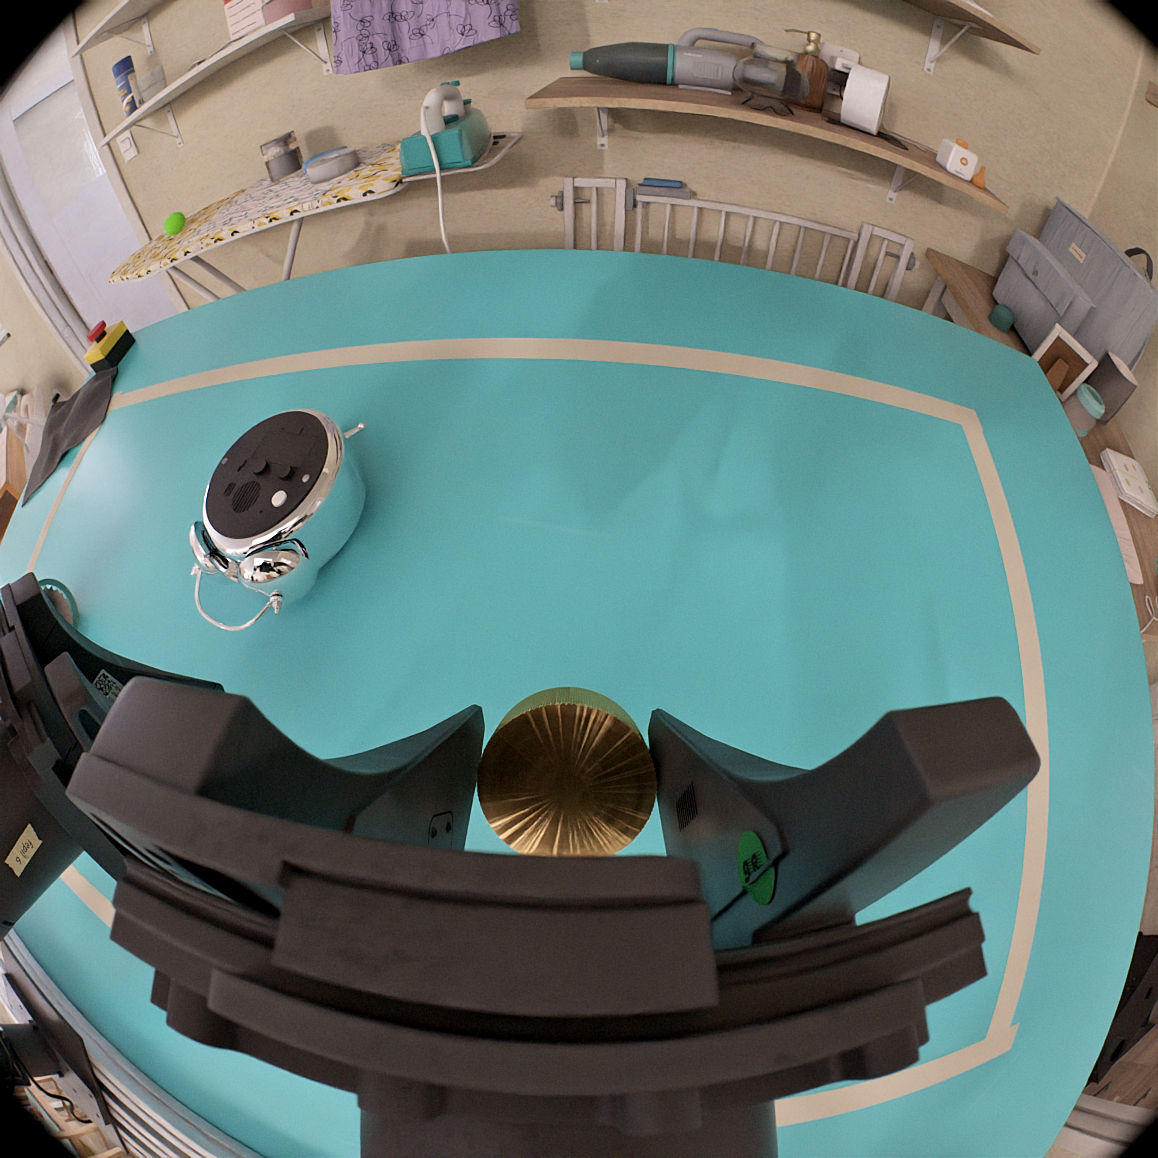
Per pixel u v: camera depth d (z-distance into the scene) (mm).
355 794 60
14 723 54
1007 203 565
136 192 585
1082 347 447
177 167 579
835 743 256
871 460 339
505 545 309
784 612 290
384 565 305
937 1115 122
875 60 403
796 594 294
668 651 281
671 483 327
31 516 347
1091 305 428
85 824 72
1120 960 138
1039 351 534
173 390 405
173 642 281
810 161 678
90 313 1061
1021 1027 144
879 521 316
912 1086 144
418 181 808
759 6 368
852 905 58
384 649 282
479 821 242
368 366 386
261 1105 132
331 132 645
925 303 865
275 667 276
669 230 913
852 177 682
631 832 131
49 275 731
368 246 969
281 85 483
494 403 360
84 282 943
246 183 711
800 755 254
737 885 72
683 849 106
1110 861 190
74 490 356
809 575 299
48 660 89
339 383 379
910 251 776
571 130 700
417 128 677
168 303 1526
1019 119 355
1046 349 517
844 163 657
